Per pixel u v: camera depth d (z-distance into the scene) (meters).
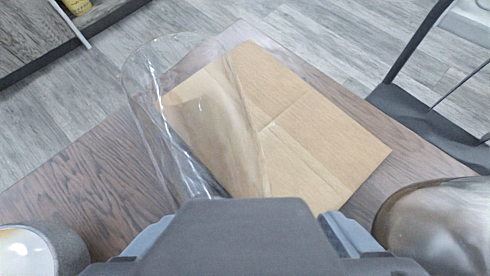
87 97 1.155
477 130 1.039
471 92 1.119
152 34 1.320
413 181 0.203
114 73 1.213
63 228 0.168
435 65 1.189
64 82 1.195
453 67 1.181
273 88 0.240
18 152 1.043
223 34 0.278
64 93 1.167
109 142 0.224
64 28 1.132
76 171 0.213
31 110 1.130
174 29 1.332
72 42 1.260
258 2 1.409
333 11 1.364
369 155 0.209
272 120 0.225
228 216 0.052
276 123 0.224
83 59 1.255
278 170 0.205
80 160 0.217
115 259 0.085
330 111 0.228
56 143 1.057
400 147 0.215
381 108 0.572
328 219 0.114
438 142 0.533
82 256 0.162
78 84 1.188
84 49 1.284
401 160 0.210
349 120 0.223
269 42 0.271
